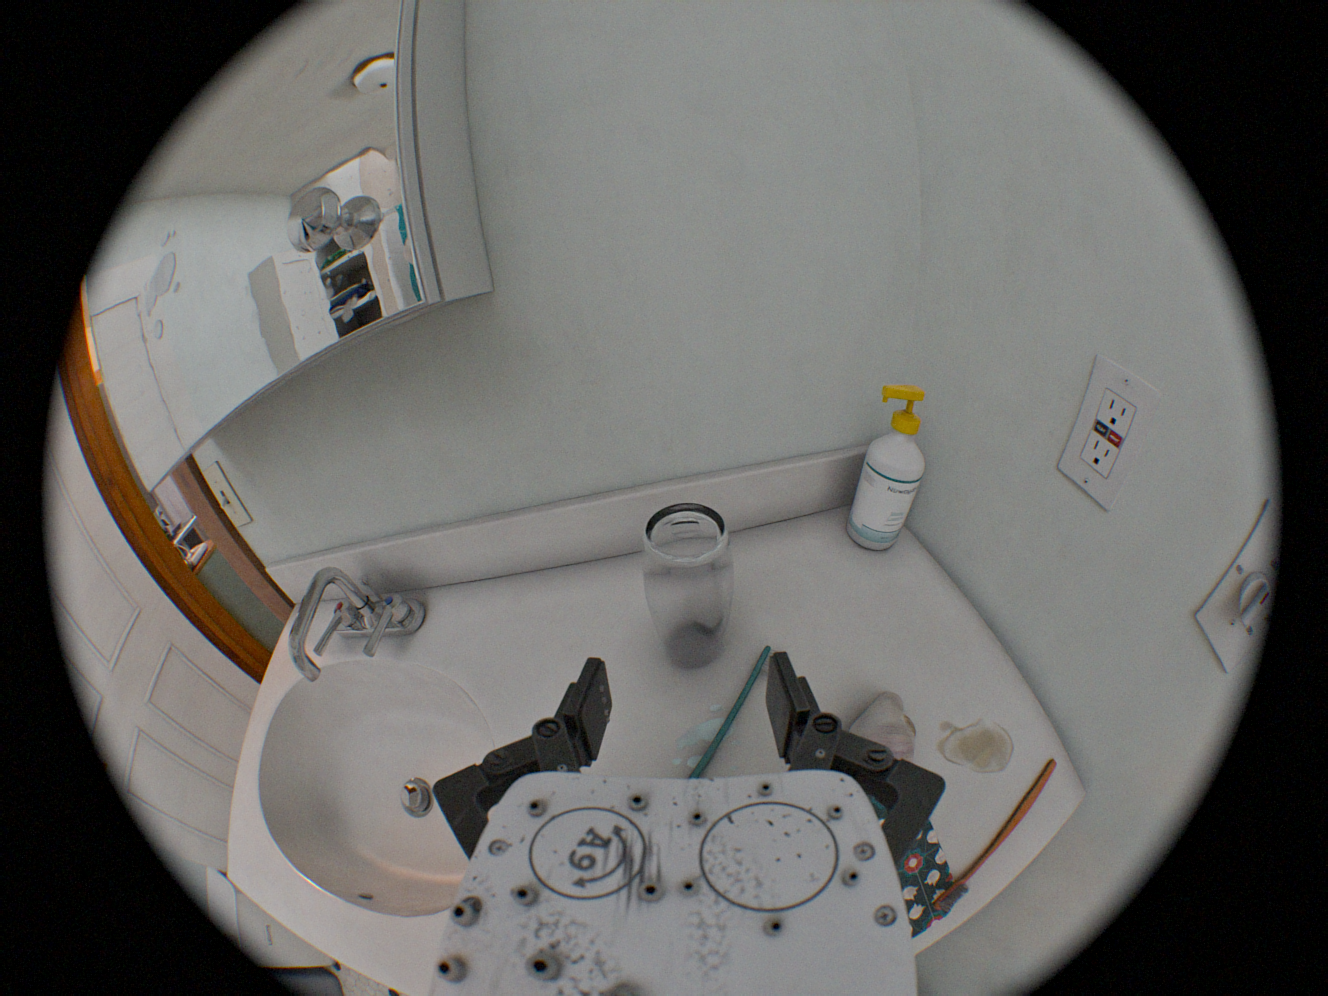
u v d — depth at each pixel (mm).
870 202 230
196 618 371
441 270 140
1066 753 115
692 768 225
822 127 178
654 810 62
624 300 272
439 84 77
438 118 94
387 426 285
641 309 280
